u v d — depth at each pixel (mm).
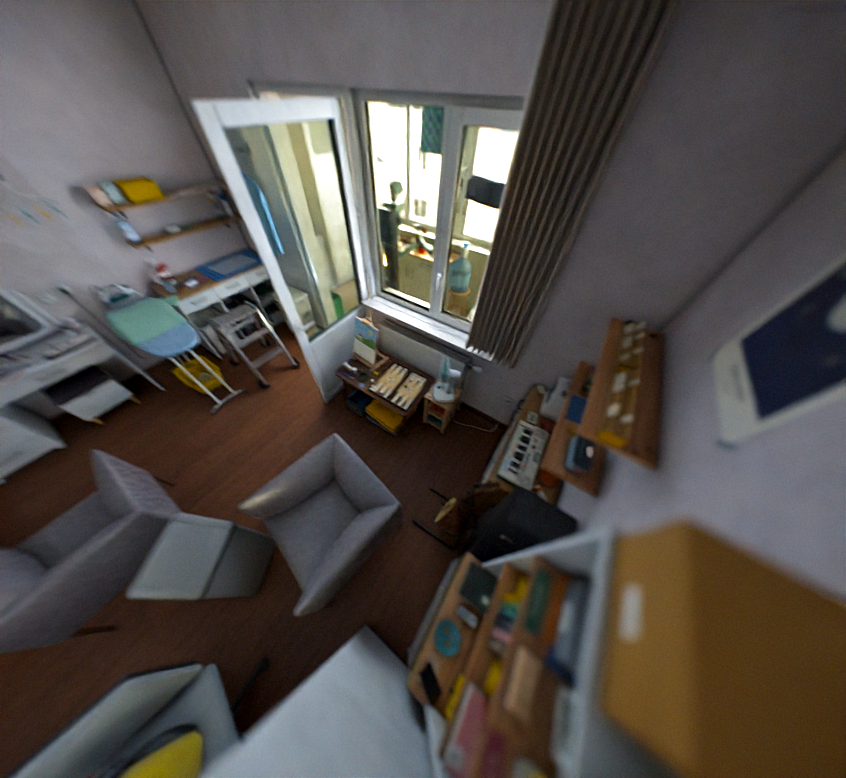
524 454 1602
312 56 1463
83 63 1860
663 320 1311
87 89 1918
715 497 600
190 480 2227
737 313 856
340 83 1469
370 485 1551
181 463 2322
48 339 2237
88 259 2277
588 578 642
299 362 3182
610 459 1162
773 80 778
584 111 912
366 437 2536
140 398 2773
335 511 1646
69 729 846
